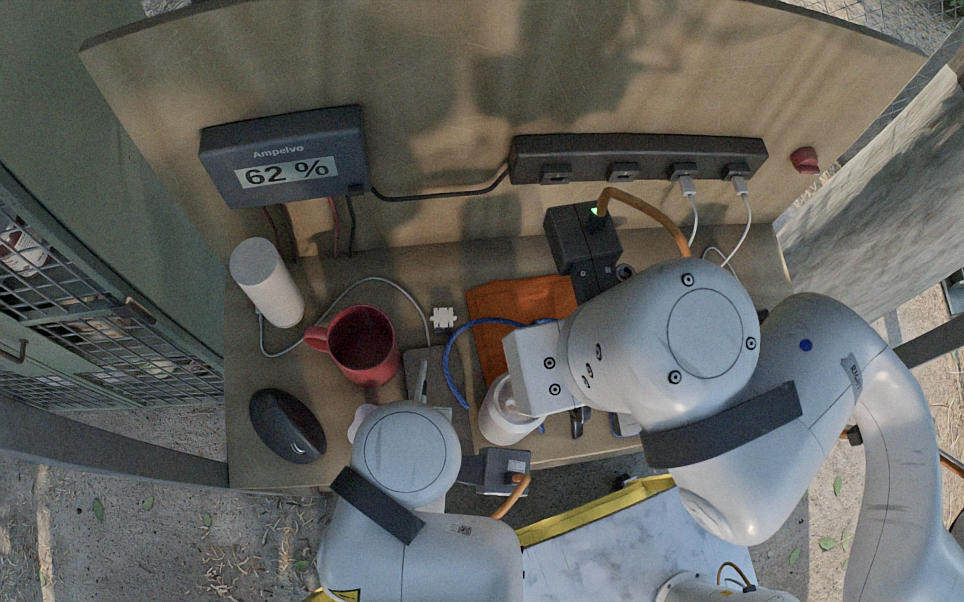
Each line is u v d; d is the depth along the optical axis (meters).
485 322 0.740
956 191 0.619
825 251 0.997
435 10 0.383
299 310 0.644
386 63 0.433
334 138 0.468
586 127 0.560
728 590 0.667
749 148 0.587
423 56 0.432
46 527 1.191
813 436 0.224
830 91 0.501
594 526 0.846
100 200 0.555
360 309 0.652
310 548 1.291
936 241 0.715
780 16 0.396
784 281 0.811
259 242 0.538
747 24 0.410
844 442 1.492
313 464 0.667
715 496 0.231
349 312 0.650
